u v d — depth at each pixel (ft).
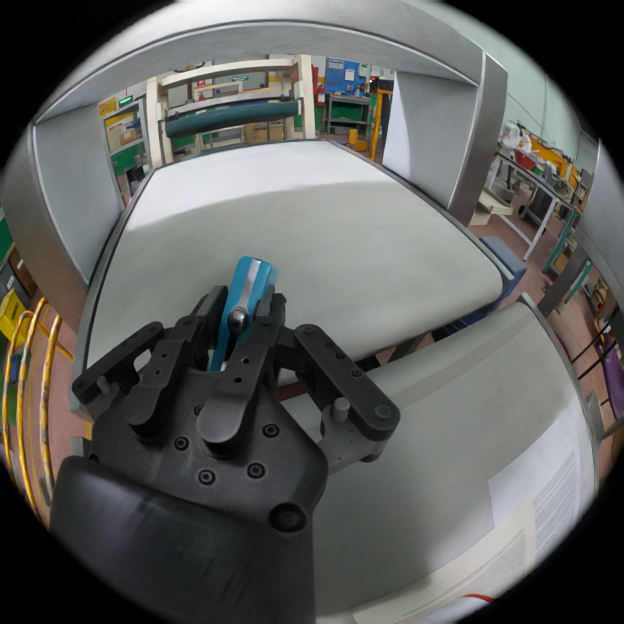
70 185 0.604
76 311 0.916
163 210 1.266
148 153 3.409
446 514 0.408
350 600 0.252
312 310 0.813
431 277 0.946
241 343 0.288
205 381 0.257
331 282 0.895
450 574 0.255
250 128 5.933
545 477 0.379
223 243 1.027
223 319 0.424
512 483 0.416
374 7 0.248
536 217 6.783
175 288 0.855
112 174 3.274
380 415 0.217
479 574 0.207
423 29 0.333
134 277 0.892
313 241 1.046
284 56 7.664
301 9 0.271
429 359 0.726
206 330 0.383
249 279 0.414
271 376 0.309
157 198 1.401
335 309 0.819
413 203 1.386
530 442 0.492
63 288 0.776
